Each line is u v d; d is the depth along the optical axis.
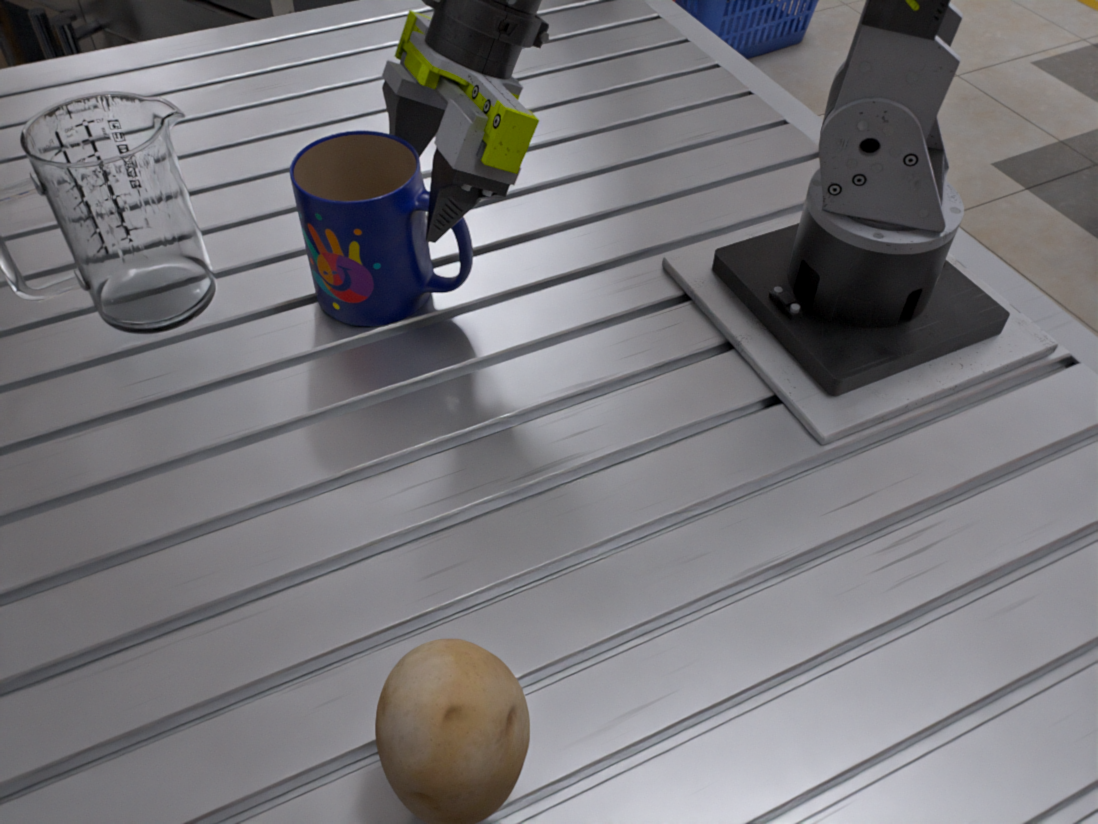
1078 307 1.841
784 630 0.492
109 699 0.463
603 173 0.780
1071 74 2.452
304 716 0.458
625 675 0.474
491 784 0.383
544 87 0.859
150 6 1.222
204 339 0.633
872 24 0.492
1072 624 0.496
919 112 0.520
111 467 0.559
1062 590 0.510
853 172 0.552
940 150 0.591
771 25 2.607
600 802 0.432
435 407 0.594
